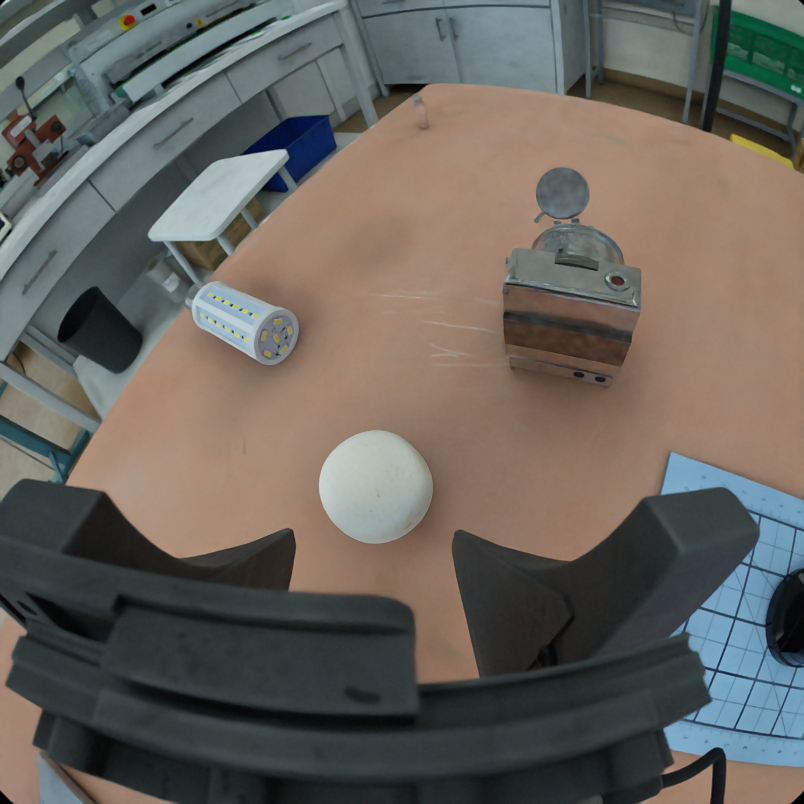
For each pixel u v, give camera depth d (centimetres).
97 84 83.5
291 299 27.4
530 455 18.5
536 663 7.3
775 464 14.4
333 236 29.6
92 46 72.6
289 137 160.7
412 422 20.8
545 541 16.5
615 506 16.3
